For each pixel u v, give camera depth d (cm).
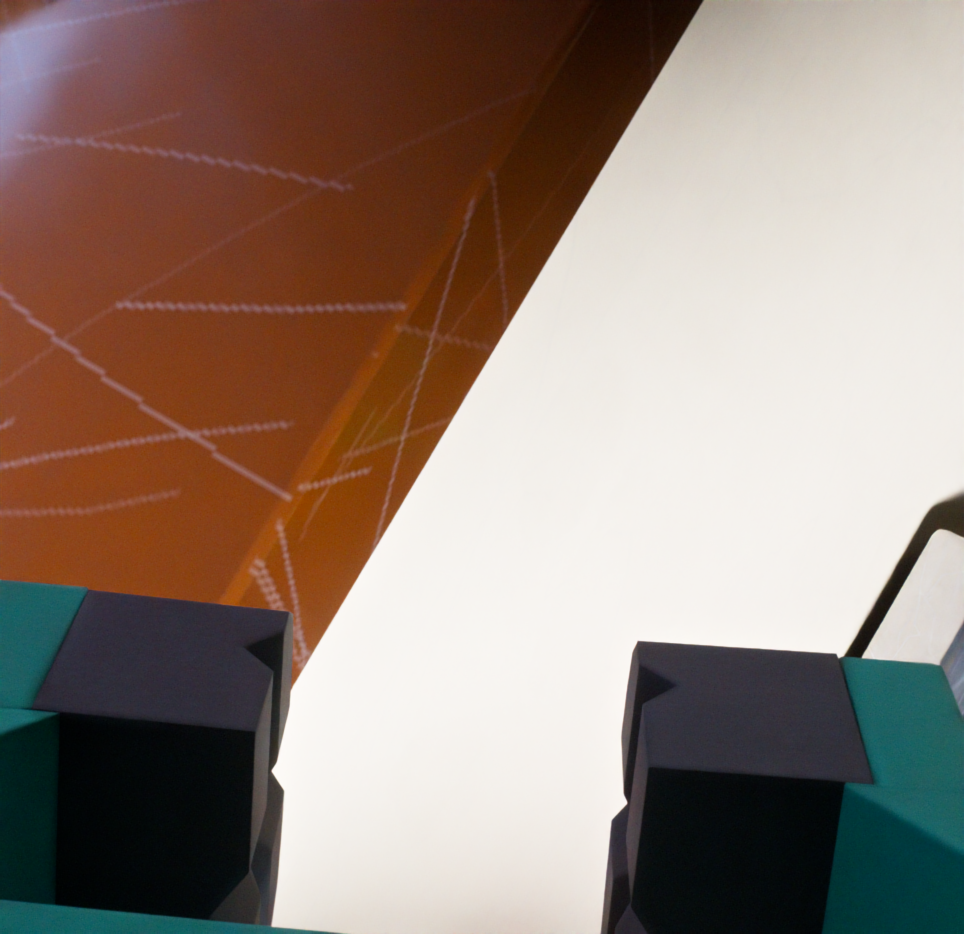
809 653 11.5
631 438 43.2
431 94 34.5
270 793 11.9
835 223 46.0
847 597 54.9
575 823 48.4
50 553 34.6
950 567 55.0
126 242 35.8
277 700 11.3
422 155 34.2
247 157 35.4
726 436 46.2
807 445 49.4
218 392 34.3
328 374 33.7
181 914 10.4
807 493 50.5
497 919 47.4
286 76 35.6
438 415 35.4
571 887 49.6
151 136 36.2
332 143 34.9
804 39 41.9
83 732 10.1
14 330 36.1
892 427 52.7
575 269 39.1
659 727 10.5
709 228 42.1
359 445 34.1
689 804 10.2
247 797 10.2
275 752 11.4
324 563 34.7
